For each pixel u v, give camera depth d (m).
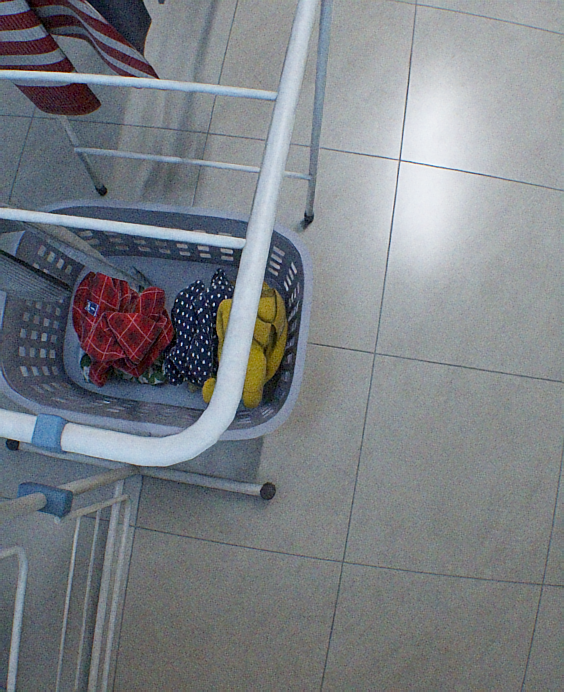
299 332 1.044
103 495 1.227
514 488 1.217
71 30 0.424
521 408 1.240
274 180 0.276
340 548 1.207
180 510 1.222
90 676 1.036
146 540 1.214
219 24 1.375
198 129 1.336
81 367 1.165
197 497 1.225
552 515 1.208
